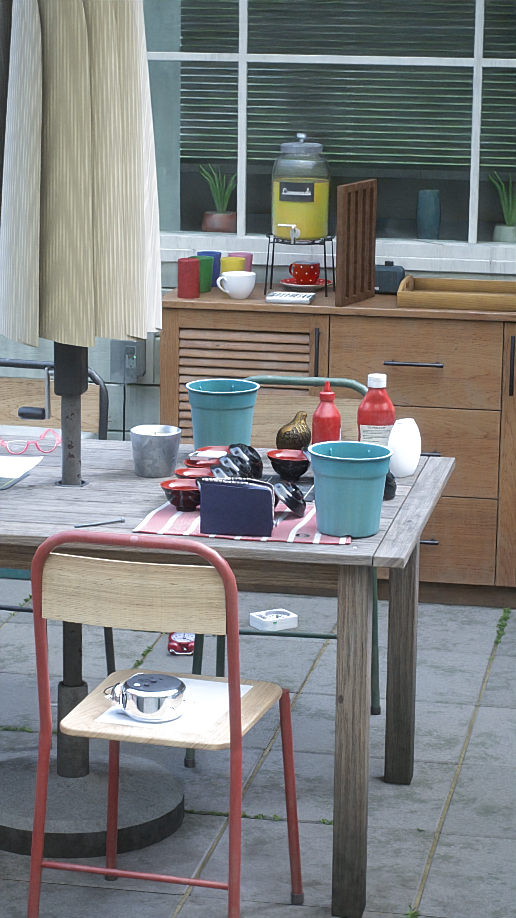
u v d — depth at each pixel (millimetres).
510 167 9259
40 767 4203
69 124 4557
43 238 4608
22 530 4454
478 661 6152
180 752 5423
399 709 5192
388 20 9230
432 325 6501
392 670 5176
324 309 6537
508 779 5272
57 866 4216
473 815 5049
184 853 4815
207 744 4125
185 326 6636
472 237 6926
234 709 4074
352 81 9310
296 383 5555
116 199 4622
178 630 4040
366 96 9311
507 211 7050
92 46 4552
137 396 7175
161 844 4862
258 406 5580
